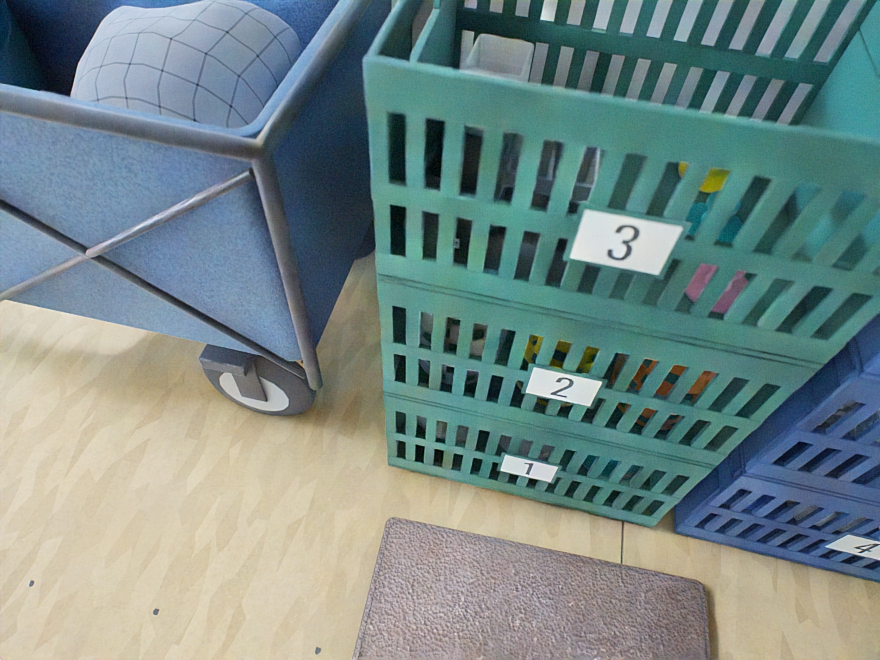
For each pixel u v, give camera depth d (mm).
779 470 653
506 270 499
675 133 369
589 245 455
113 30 703
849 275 426
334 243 729
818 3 664
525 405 665
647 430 650
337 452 904
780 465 648
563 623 773
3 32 829
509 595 790
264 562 803
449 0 575
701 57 609
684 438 695
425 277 527
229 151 457
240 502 850
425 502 865
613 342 542
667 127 367
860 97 529
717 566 834
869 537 728
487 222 460
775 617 799
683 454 671
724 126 359
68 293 717
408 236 493
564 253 469
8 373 956
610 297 498
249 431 917
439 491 876
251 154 455
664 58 618
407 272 527
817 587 826
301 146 563
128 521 827
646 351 542
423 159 427
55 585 774
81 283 692
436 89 380
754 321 530
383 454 906
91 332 1011
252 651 741
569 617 778
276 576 794
